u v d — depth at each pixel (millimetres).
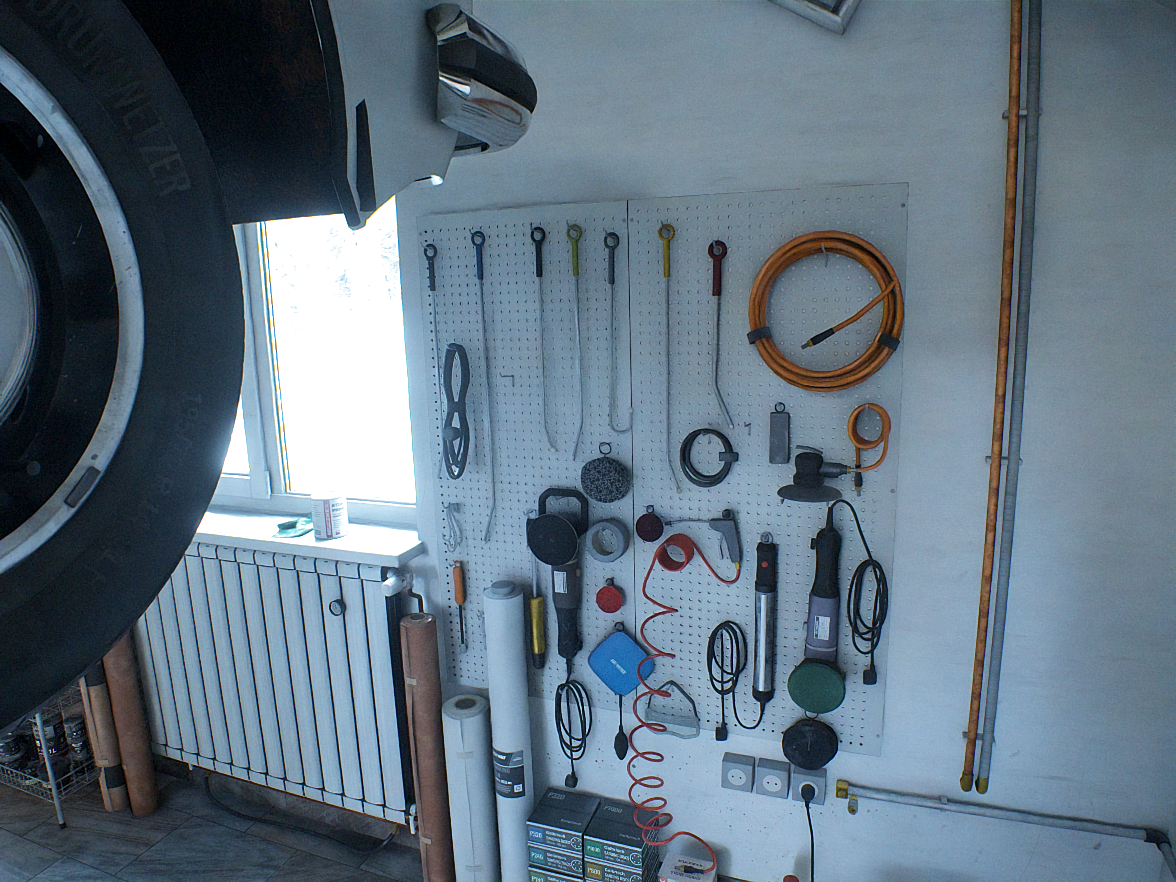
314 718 2506
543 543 2023
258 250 2485
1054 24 1526
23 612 502
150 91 569
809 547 1893
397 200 2149
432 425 2218
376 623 2288
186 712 2692
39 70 505
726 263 1840
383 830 2608
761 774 2019
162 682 2705
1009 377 1683
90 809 2766
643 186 1897
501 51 889
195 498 631
